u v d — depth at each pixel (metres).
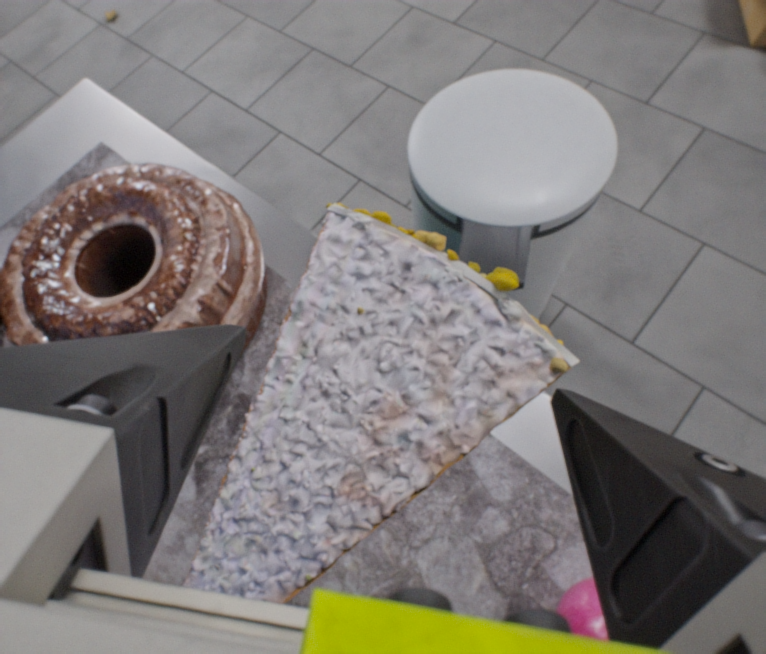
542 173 0.790
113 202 0.350
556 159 0.797
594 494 0.100
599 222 1.512
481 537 0.306
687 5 1.804
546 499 0.309
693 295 1.381
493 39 1.879
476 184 0.802
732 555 0.064
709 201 1.486
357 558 0.311
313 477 0.104
